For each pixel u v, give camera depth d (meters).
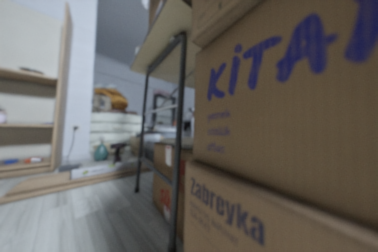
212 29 0.212
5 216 0.479
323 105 0.110
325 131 0.108
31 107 1.024
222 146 0.205
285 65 0.136
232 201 0.164
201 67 0.260
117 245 0.372
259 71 0.160
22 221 0.456
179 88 0.381
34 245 0.367
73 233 0.411
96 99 2.169
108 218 0.481
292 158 0.127
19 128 0.984
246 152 0.169
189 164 0.246
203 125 0.248
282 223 0.119
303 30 0.124
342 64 0.102
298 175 0.122
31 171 0.874
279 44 0.142
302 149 0.120
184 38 0.393
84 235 0.404
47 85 1.082
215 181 0.189
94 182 0.761
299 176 0.122
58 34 1.132
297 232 0.110
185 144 0.417
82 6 1.264
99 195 0.639
